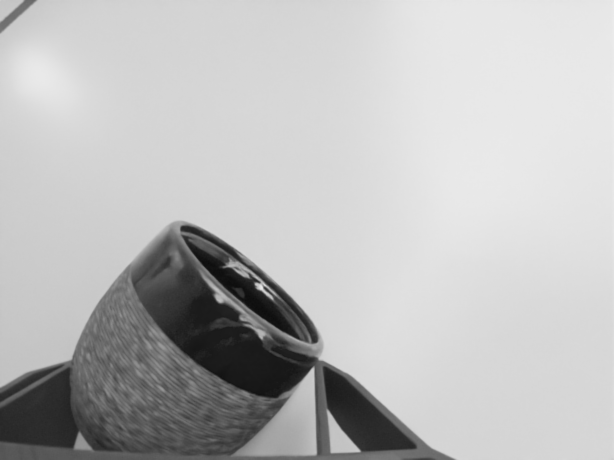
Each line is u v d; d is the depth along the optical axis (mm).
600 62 183
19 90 220
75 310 161
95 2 245
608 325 137
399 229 160
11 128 208
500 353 138
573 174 161
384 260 156
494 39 195
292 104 190
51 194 186
